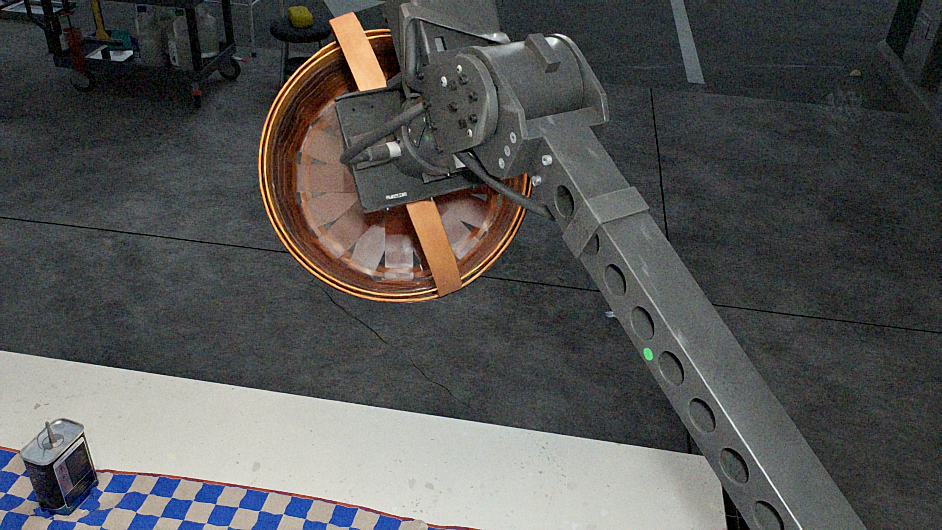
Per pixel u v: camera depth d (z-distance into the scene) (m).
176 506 1.086
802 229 3.553
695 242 3.418
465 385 2.623
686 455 1.210
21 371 1.286
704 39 5.653
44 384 1.265
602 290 0.440
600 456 1.200
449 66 0.478
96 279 2.991
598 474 1.171
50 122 4.048
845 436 2.519
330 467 1.156
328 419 1.234
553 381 2.660
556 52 0.474
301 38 4.198
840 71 5.255
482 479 1.152
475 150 0.491
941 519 2.268
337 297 2.975
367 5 5.900
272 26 4.264
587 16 5.955
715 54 5.405
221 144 3.944
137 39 4.156
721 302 3.070
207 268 3.084
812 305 3.084
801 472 0.373
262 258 3.157
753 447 0.374
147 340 2.726
